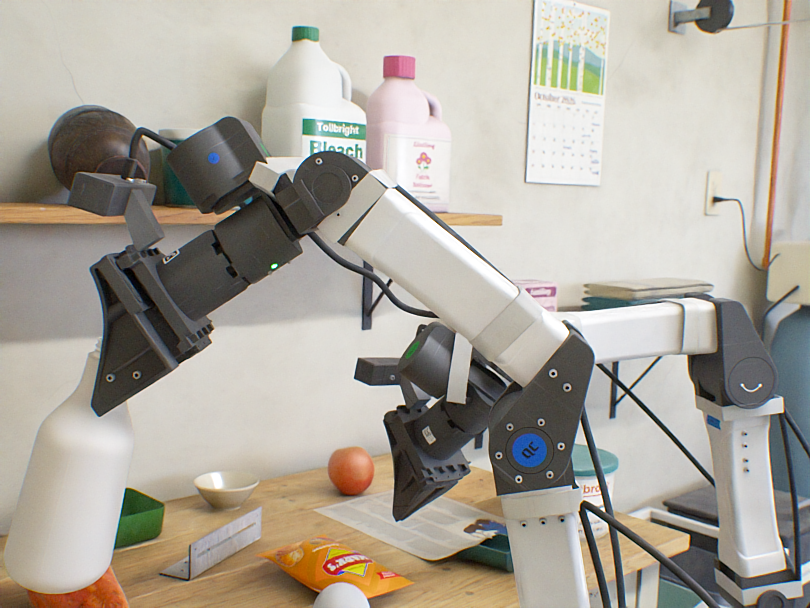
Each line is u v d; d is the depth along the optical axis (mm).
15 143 1312
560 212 2131
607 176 2235
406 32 1768
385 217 733
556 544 759
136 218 760
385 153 1584
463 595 1187
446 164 1666
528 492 748
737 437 1074
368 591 1130
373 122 1601
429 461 1061
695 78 2442
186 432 1542
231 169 747
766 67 2680
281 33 1583
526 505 749
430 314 892
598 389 2302
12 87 1301
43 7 1318
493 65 1934
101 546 769
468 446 2006
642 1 2253
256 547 1323
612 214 2264
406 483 1092
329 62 1476
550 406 727
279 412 1663
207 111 1505
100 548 769
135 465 1487
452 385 1009
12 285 1329
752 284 2761
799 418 2614
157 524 1336
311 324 1690
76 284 1391
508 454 734
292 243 755
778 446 2662
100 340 780
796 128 2839
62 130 1246
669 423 2537
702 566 2308
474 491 1606
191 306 758
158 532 1340
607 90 2199
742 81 2601
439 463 1069
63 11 1337
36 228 1343
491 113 1945
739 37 2565
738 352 1043
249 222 749
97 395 758
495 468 736
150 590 1172
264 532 1382
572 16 2076
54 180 1353
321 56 1471
